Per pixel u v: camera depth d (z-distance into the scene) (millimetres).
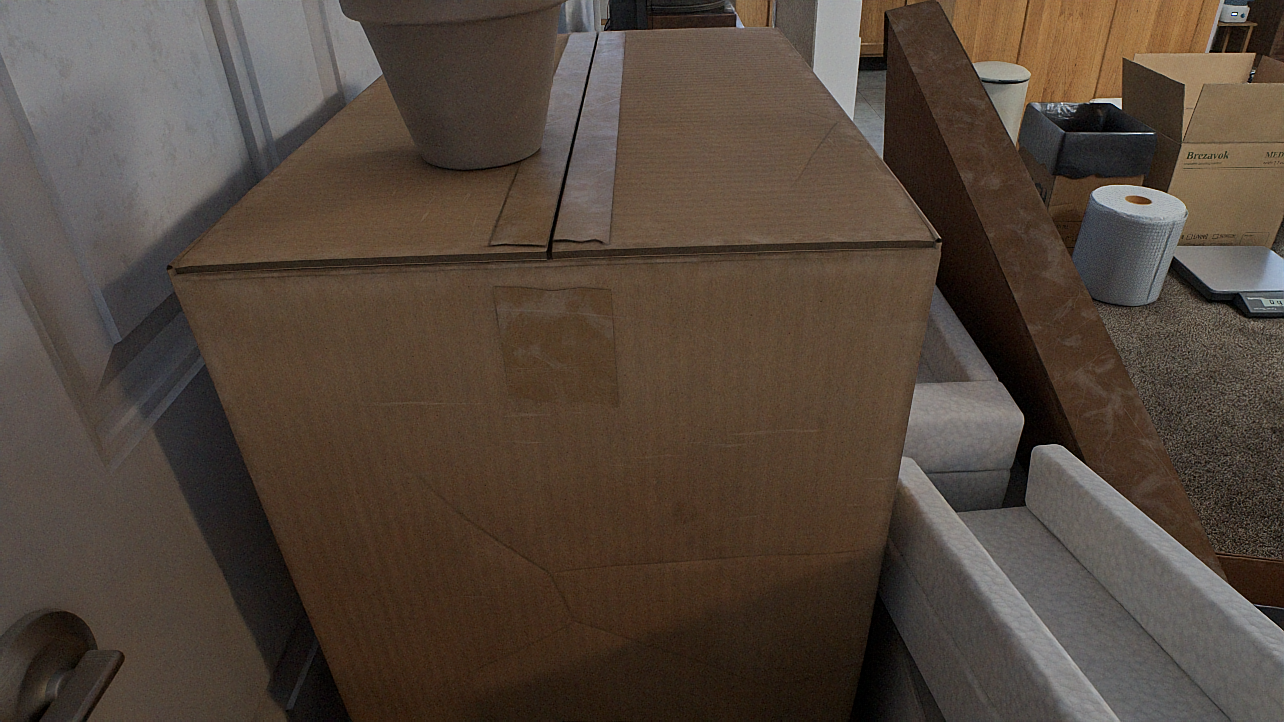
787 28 3489
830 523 403
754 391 358
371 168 413
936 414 503
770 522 402
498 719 490
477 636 447
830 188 369
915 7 720
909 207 347
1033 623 330
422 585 425
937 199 694
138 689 386
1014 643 322
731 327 339
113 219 381
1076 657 368
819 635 451
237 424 367
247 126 524
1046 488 465
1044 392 523
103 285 374
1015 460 606
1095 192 2489
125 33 390
